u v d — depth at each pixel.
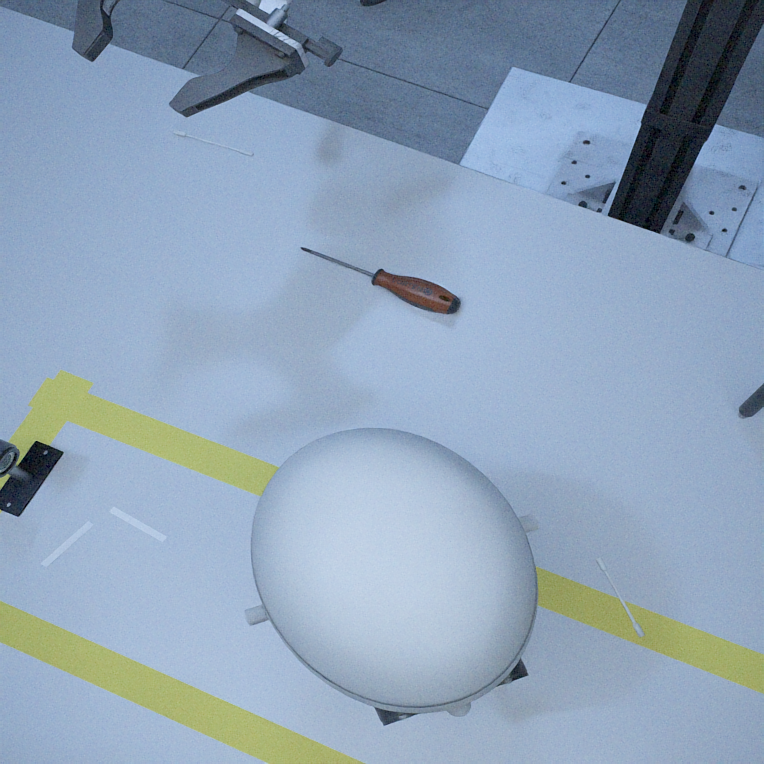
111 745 0.899
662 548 0.941
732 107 2.008
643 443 0.972
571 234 1.039
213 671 0.916
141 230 1.049
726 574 0.933
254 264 1.035
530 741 0.893
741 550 0.940
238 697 0.909
